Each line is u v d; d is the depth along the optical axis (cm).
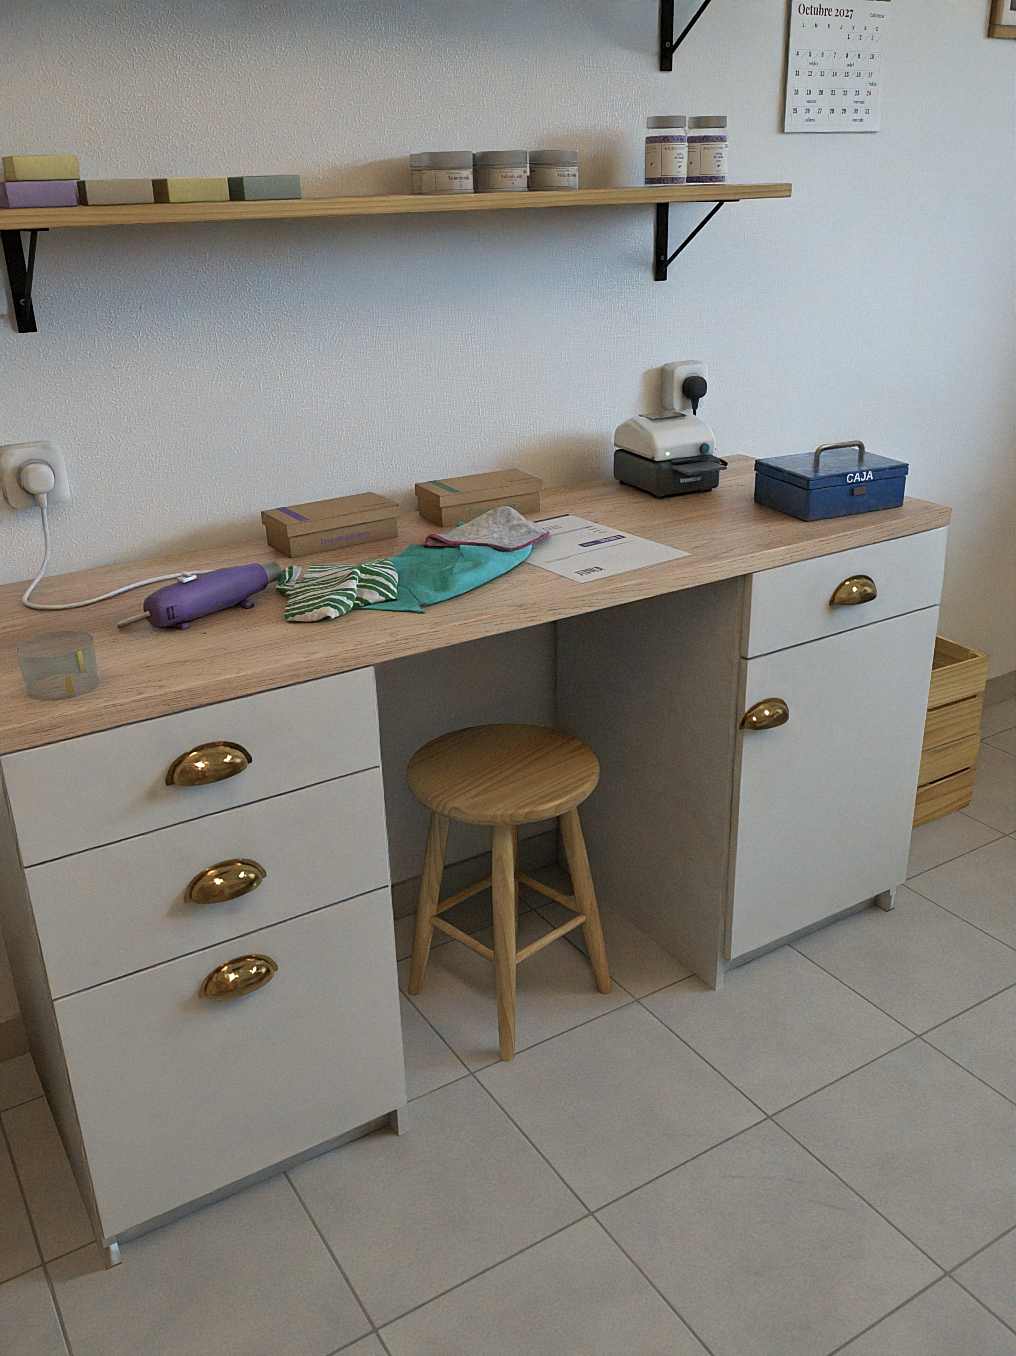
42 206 142.0
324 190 177.0
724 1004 202.9
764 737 188.5
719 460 206.1
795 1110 179.6
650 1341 144.7
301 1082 160.8
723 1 202.7
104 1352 145.1
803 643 186.9
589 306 208.1
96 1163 147.5
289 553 177.2
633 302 212.8
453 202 165.1
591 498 205.8
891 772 209.7
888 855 217.5
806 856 204.4
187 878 141.3
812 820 202.1
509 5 182.9
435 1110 181.4
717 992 205.9
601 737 219.6
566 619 220.8
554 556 174.7
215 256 171.7
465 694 221.1
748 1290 151.0
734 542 179.4
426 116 181.6
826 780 200.6
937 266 250.7
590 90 194.8
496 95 186.5
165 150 163.6
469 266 193.5
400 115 179.4
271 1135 161.0
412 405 196.1
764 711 184.2
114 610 157.4
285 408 184.7
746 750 187.2
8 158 147.9
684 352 222.5
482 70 184.0
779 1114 179.0
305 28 168.2
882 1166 169.2
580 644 218.6
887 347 250.6
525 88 188.7
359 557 176.9
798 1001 203.1
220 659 140.3
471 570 161.6
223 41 163.0
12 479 163.3
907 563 193.4
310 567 172.1
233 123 167.2
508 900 184.5
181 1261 157.1
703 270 218.7
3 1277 155.4
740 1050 192.2
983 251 256.7
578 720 225.3
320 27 169.2
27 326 161.1
